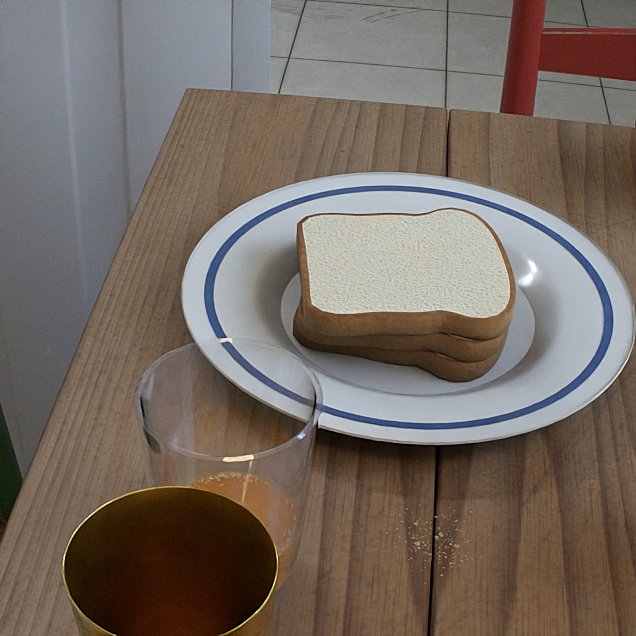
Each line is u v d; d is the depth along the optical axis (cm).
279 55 269.5
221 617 41.9
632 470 60.2
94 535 38.2
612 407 64.0
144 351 66.4
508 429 59.4
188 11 112.9
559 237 73.5
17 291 130.8
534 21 107.9
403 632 51.7
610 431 62.5
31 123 118.4
